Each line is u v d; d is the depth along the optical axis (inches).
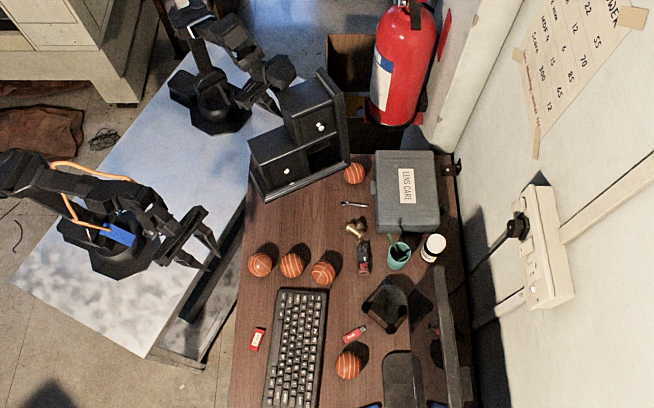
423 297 35.27
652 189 19.63
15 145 83.55
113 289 51.32
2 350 71.44
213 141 59.36
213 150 58.80
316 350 42.38
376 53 45.30
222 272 69.98
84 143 87.19
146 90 92.34
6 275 76.46
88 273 52.09
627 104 21.35
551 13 28.86
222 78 56.67
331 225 48.45
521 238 29.18
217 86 56.40
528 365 32.05
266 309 44.80
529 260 28.60
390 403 40.81
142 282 51.66
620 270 21.81
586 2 24.81
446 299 31.91
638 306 20.47
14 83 87.88
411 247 47.41
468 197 46.97
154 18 95.48
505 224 36.74
